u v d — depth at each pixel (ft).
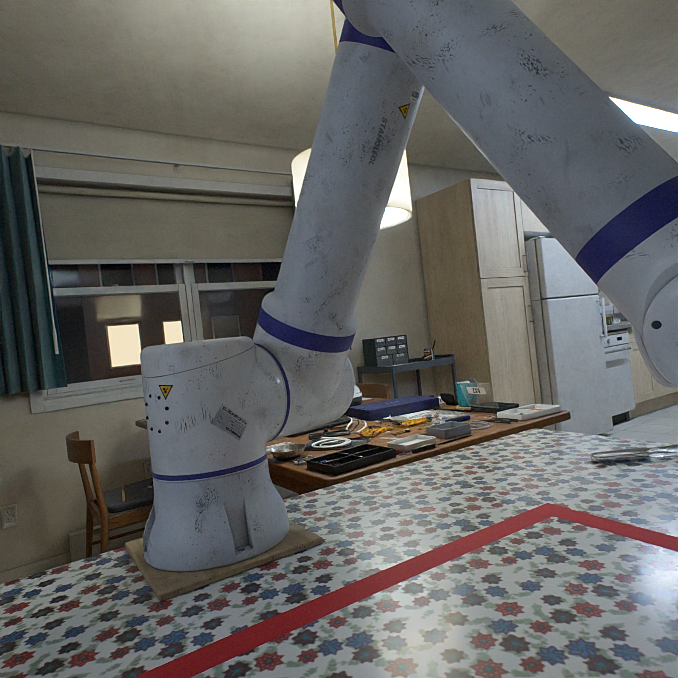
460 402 6.861
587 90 1.390
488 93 1.474
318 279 2.503
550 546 2.100
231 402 2.272
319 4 7.198
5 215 8.868
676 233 1.238
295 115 10.552
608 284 1.374
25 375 8.822
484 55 1.475
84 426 9.676
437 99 1.672
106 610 1.986
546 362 13.746
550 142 1.381
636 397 16.471
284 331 2.562
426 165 14.746
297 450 4.957
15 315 9.040
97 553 9.492
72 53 7.746
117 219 10.483
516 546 2.130
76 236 10.056
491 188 13.275
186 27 7.390
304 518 2.725
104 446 9.841
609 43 9.217
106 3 6.762
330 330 2.566
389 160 2.381
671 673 1.340
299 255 2.511
